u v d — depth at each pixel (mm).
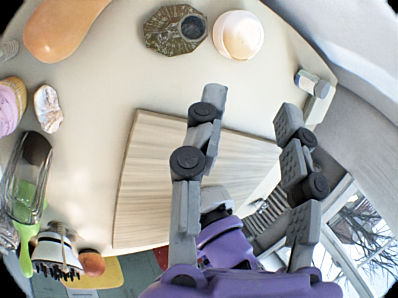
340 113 637
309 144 69
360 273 537
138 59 156
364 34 113
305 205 55
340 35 178
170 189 300
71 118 152
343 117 625
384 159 432
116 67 149
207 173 70
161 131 214
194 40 162
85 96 149
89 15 74
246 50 178
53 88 119
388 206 380
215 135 65
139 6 117
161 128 211
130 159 216
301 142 71
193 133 68
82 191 220
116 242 337
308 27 239
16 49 57
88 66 131
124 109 184
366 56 169
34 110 115
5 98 59
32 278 604
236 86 244
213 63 202
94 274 278
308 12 174
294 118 79
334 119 671
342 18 122
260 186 562
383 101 295
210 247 289
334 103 660
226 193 361
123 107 182
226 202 346
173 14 133
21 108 88
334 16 133
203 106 72
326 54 340
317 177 58
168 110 216
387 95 228
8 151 106
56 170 174
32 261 128
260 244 1343
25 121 112
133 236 352
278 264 1197
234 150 319
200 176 58
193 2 137
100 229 300
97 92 154
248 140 321
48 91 111
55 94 122
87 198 233
